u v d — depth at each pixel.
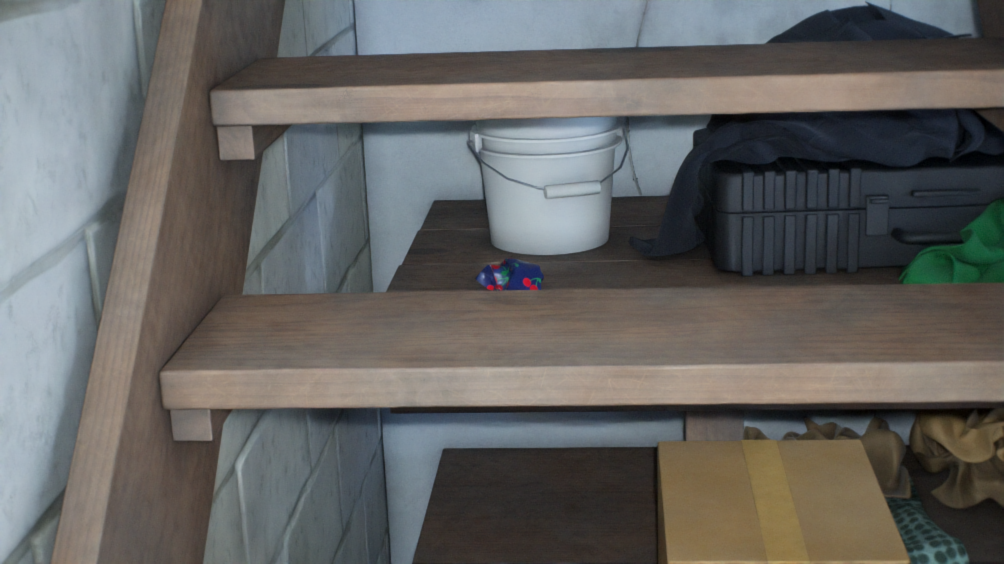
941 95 1.455
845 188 2.216
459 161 2.785
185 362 1.345
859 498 1.863
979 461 2.551
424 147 2.782
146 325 1.299
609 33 2.696
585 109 1.483
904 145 2.188
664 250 2.342
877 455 2.682
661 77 1.475
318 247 2.355
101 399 1.247
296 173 2.195
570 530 2.586
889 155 2.183
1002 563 2.416
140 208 1.354
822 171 2.214
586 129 2.351
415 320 1.438
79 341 1.301
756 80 1.463
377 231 2.837
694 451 2.024
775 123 2.207
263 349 1.371
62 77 1.268
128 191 1.366
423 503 2.999
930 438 2.724
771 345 1.329
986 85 1.449
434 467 2.974
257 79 1.563
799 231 2.237
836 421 2.886
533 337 1.375
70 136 1.285
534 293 1.508
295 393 1.321
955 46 1.602
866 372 1.279
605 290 1.509
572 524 2.608
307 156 2.277
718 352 1.317
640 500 2.691
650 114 1.481
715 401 1.296
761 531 1.785
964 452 2.566
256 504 1.923
